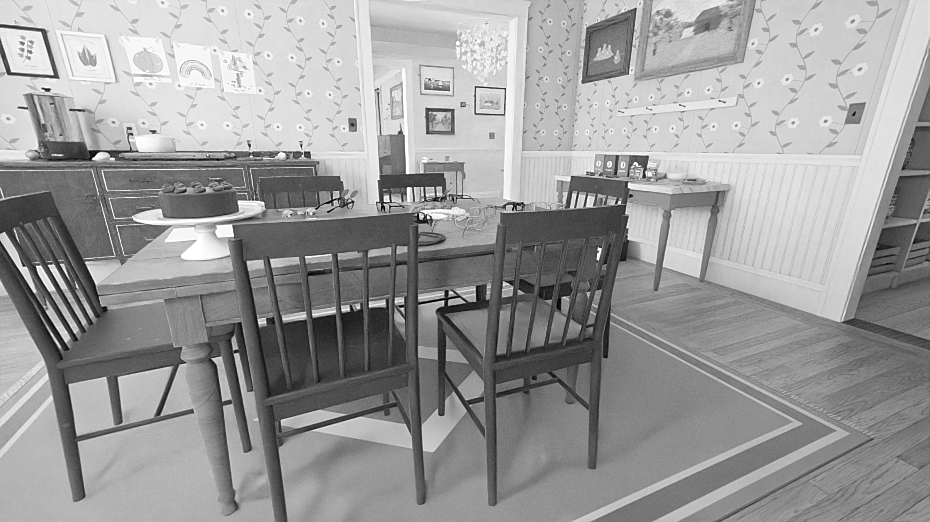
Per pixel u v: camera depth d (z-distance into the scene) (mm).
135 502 1201
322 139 3394
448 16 5501
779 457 1378
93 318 1365
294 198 2958
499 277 979
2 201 1073
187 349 993
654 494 1226
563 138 4386
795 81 2523
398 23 5829
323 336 1237
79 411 1605
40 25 2572
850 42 2277
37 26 2568
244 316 845
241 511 1167
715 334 2272
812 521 1157
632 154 3692
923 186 2823
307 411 999
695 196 2848
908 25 2062
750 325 2389
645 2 3383
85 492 1238
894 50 2113
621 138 3816
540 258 1008
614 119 3868
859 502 1221
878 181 2220
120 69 2770
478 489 1238
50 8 2570
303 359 1105
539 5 3875
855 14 2248
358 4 3229
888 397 1725
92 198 2493
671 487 1252
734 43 2810
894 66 2117
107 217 2547
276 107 3197
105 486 1258
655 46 3370
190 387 1016
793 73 2528
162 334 1251
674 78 3254
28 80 2612
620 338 2204
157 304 1483
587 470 1312
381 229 902
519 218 943
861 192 2287
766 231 2759
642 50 3471
